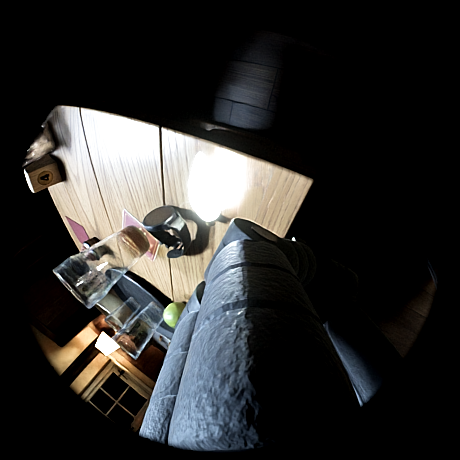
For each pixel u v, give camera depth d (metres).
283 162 0.173
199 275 0.347
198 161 0.163
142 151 0.235
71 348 1.616
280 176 0.170
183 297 0.446
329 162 0.766
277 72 0.657
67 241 1.161
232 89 0.772
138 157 0.245
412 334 1.016
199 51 0.724
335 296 0.086
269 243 0.053
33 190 0.369
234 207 0.216
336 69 0.557
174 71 0.829
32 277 1.003
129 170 0.270
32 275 0.999
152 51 0.801
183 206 0.258
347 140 0.685
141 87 0.882
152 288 0.514
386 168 0.543
